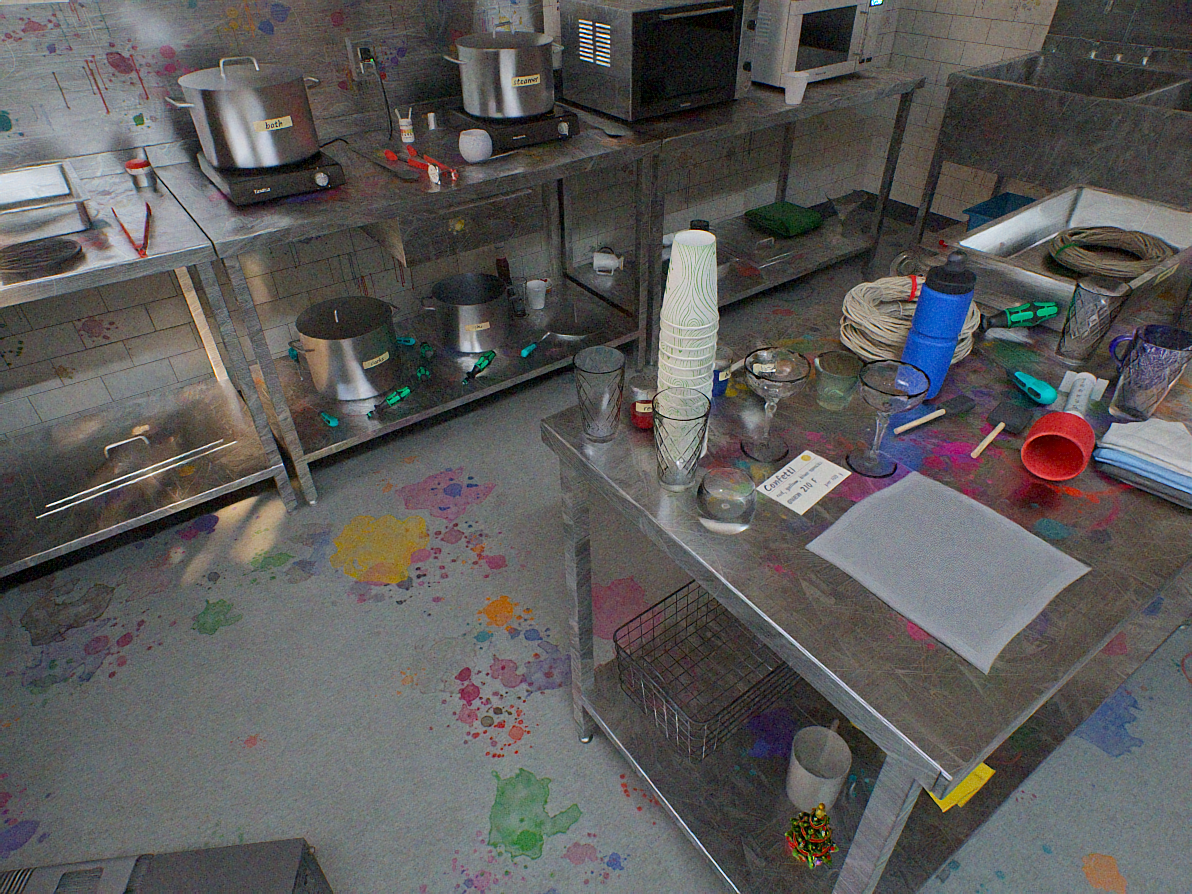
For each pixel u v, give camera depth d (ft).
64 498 6.974
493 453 8.533
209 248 5.942
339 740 5.740
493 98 7.655
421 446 8.654
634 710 5.165
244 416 8.031
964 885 4.895
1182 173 8.440
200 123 6.449
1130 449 3.577
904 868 4.353
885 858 3.051
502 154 7.369
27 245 5.728
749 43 8.829
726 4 8.365
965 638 2.800
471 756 5.617
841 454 3.699
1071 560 3.101
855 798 4.672
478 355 8.991
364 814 5.292
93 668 6.305
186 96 6.388
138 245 5.624
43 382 7.788
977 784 4.686
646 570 7.075
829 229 11.954
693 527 3.301
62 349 7.738
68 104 6.815
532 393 9.508
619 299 10.122
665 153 8.274
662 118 8.696
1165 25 9.852
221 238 5.978
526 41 7.550
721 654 5.523
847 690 2.660
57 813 5.355
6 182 6.493
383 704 5.978
